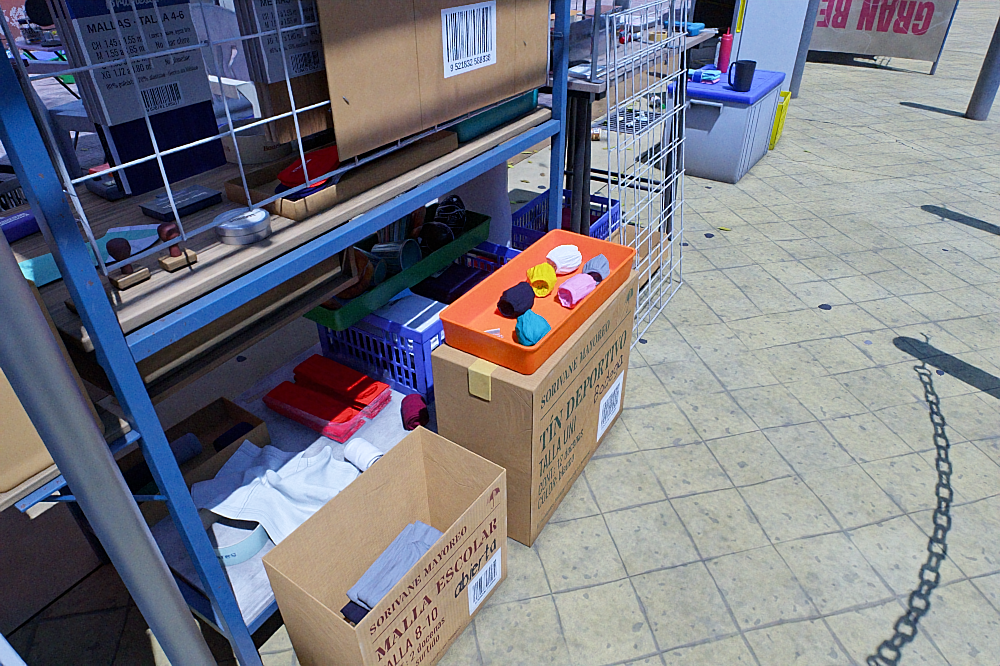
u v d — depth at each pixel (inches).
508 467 48.02
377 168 41.30
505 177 64.79
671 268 82.75
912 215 105.51
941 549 51.16
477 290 49.08
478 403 46.18
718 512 54.68
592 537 52.71
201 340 34.01
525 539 51.66
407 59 38.68
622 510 55.01
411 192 42.55
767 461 59.57
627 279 54.98
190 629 29.22
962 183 117.23
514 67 48.91
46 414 20.98
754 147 121.33
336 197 39.06
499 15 45.30
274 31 30.86
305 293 39.50
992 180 118.36
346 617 42.25
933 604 47.16
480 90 46.03
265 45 31.88
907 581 48.81
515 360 43.62
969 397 66.76
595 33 55.78
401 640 38.46
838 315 80.32
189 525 33.85
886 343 75.12
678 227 102.62
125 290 30.69
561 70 53.97
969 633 45.22
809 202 110.51
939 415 64.50
